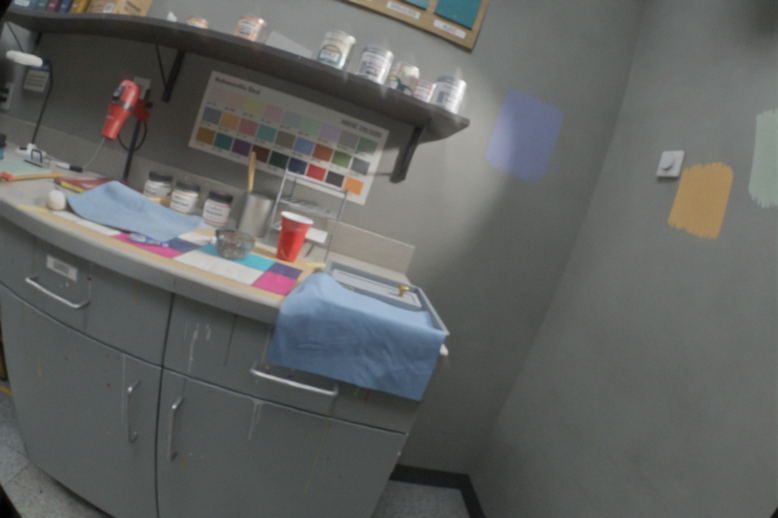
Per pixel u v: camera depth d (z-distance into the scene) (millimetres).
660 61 988
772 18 478
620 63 1142
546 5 1070
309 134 1068
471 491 1335
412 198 1150
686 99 854
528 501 1009
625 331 902
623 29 1116
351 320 576
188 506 632
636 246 954
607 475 771
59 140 928
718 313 633
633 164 1050
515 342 1307
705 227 727
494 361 1311
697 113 805
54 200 518
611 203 1115
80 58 895
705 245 717
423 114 920
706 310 669
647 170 980
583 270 1165
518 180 1183
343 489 662
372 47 841
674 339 736
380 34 1033
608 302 1003
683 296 747
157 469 606
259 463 627
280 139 1060
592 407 922
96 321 533
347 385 614
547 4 1070
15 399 529
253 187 1080
